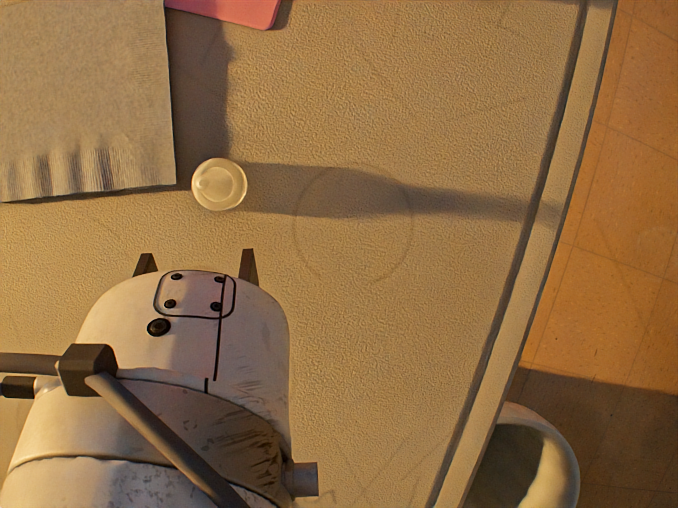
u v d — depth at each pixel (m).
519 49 0.285
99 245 0.281
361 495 0.320
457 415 0.317
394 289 0.300
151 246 0.284
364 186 0.290
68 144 0.265
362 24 0.275
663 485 1.224
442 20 0.279
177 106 0.274
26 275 0.280
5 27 0.250
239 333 0.138
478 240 0.300
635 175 1.074
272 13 0.269
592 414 1.158
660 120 1.060
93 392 0.098
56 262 0.280
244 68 0.274
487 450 0.996
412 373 0.309
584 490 1.194
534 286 0.308
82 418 0.095
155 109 0.267
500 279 0.305
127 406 0.092
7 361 0.098
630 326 1.131
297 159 0.284
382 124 0.285
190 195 0.282
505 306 0.310
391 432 0.314
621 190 1.076
